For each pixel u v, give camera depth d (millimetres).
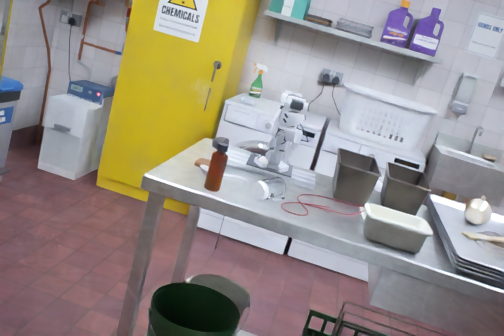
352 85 3615
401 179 1911
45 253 2759
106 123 4048
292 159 3363
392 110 3284
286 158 1550
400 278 1440
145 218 1496
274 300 2935
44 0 3875
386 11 3661
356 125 3643
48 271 2607
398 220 1498
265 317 2741
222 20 3411
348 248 1386
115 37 4045
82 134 3719
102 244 3017
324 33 3765
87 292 2526
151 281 2778
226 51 3447
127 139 3695
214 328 1829
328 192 1769
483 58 3611
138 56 3559
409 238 1404
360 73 3777
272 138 1690
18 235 2859
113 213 3454
